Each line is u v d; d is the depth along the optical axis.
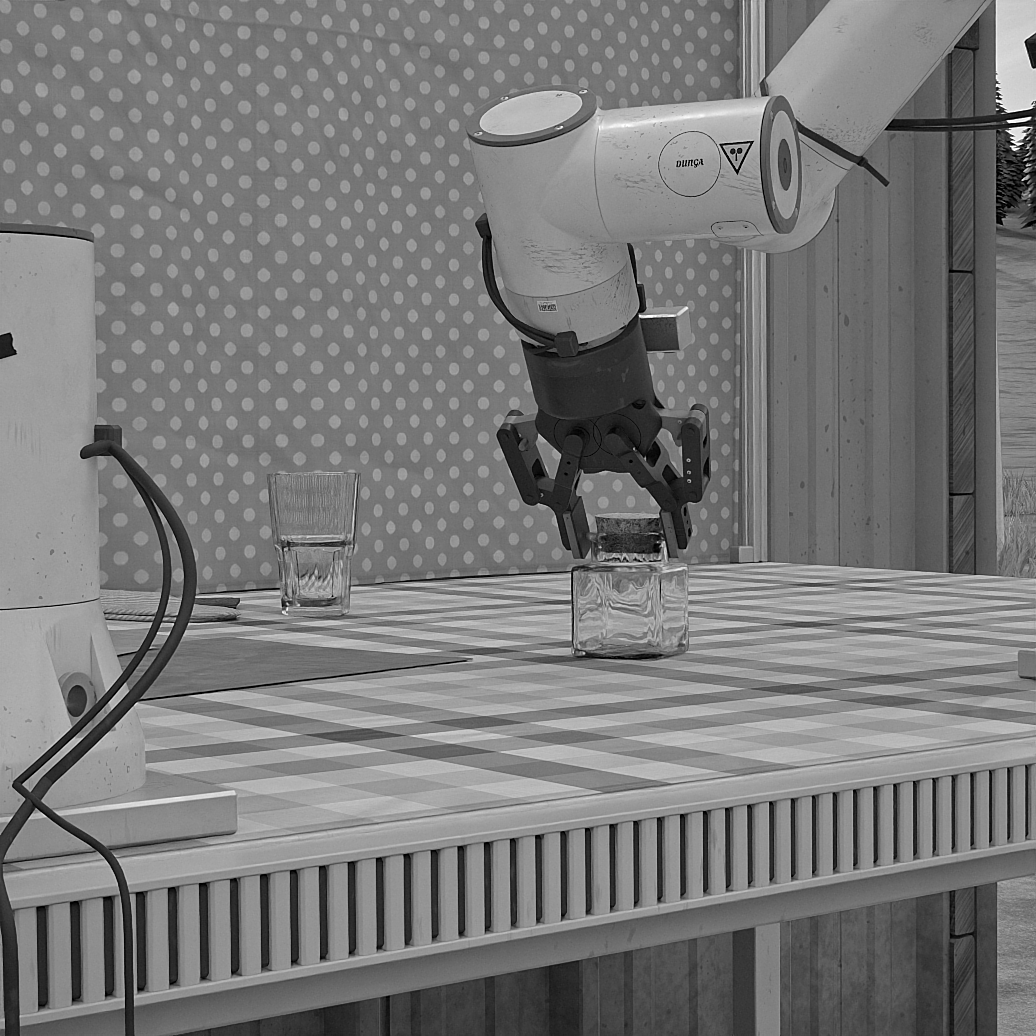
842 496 2.925
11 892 0.797
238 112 2.172
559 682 1.391
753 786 1.010
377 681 1.405
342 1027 2.453
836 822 1.024
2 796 0.838
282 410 2.205
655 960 2.752
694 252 2.515
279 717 1.238
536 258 1.393
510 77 2.350
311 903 0.859
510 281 1.418
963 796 1.068
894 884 1.100
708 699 1.300
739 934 2.517
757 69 2.508
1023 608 1.892
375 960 0.875
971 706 1.257
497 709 1.264
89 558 0.889
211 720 1.229
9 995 0.758
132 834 0.861
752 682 1.381
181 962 0.828
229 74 2.167
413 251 2.297
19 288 0.853
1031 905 4.574
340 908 0.866
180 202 2.126
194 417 2.141
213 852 0.868
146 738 1.161
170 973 0.828
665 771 1.036
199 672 1.454
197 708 1.281
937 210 2.982
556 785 0.999
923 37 1.397
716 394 2.542
